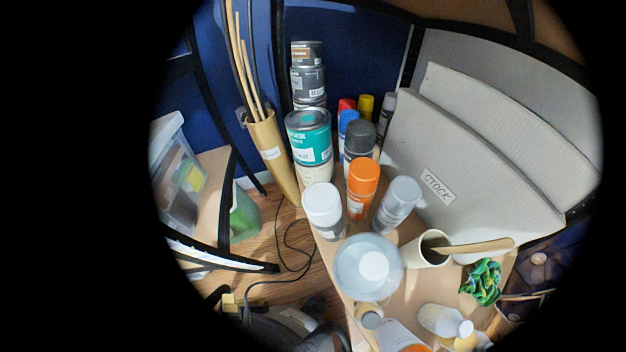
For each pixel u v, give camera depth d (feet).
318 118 0.934
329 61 1.616
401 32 1.778
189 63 0.459
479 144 0.653
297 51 0.838
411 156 1.165
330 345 0.520
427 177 1.056
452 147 0.809
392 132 1.321
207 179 0.857
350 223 1.129
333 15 1.216
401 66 2.244
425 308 0.602
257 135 1.027
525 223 0.457
